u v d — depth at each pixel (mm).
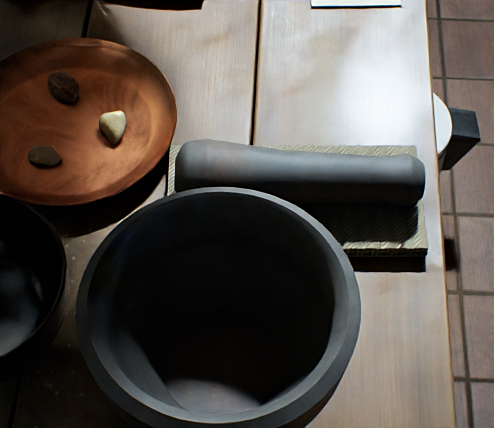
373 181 631
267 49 748
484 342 1592
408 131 706
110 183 674
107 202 670
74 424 583
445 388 598
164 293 577
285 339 578
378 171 632
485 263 1674
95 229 658
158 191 675
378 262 646
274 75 734
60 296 560
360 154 680
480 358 1577
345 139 702
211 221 561
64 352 608
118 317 549
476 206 1738
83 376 600
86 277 522
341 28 761
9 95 716
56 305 557
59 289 563
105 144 693
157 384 559
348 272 525
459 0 2017
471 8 2005
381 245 639
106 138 696
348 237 642
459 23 1981
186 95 723
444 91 1885
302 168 628
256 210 549
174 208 548
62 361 605
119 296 547
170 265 574
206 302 592
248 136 703
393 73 736
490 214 1731
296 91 726
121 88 721
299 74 735
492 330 1604
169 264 574
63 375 600
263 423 478
